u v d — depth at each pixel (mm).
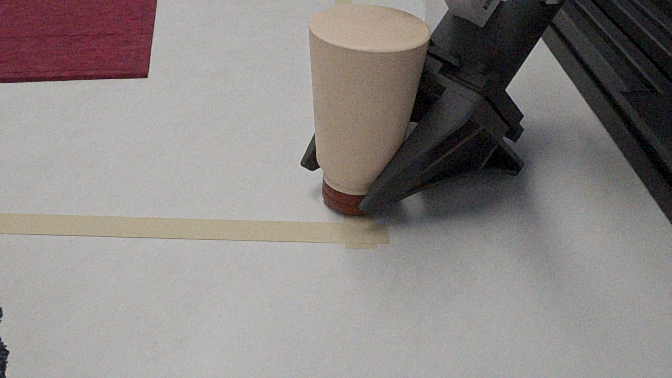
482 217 382
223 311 309
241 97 484
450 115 338
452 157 381
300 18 621
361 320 310
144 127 441
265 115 464
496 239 367
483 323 313
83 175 391
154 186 387
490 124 354
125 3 615
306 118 465
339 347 296
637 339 310
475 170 385
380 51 301
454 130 337
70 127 435
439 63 352
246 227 361
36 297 308
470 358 295
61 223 353
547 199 402
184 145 426
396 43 307
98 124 441
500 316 318
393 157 349
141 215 364
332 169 353
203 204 376
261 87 499
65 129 433
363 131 330
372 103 319
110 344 288
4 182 381
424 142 341
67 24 566
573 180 421
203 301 314
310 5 651
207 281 325
